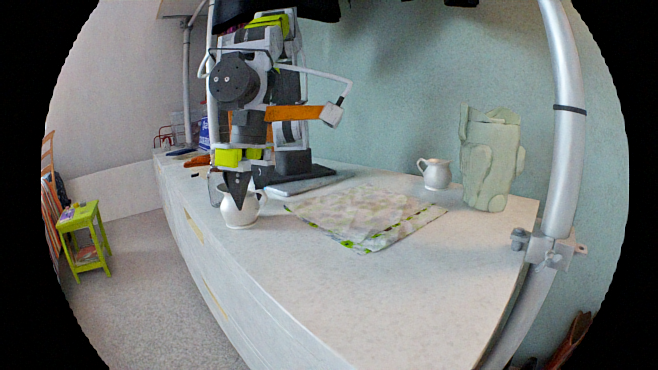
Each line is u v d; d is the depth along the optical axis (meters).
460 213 0.400
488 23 0.452
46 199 0.582
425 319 0.188
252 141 0.355
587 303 0.321
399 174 0.668
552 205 0.215
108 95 1.273
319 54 0.895
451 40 0.539
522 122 0.462
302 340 0.197
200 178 0.698
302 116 0.359
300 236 0.351
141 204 1.901
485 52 0.484
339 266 0.278
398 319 0.192
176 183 0.651
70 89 0.905
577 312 0.348
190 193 0.555
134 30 1.091
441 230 0.347
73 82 0.899
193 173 0.768
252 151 0.347
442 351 0.151
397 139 0.732
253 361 0.437
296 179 0.600
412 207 0.428
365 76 0.767
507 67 0.455
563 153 0.195
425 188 0.543
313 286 0.244
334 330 0.185
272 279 0.254
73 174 1.360
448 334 0.167
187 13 1.189
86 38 0.752
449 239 0.320
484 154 0.362
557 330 0.396
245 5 0.489
